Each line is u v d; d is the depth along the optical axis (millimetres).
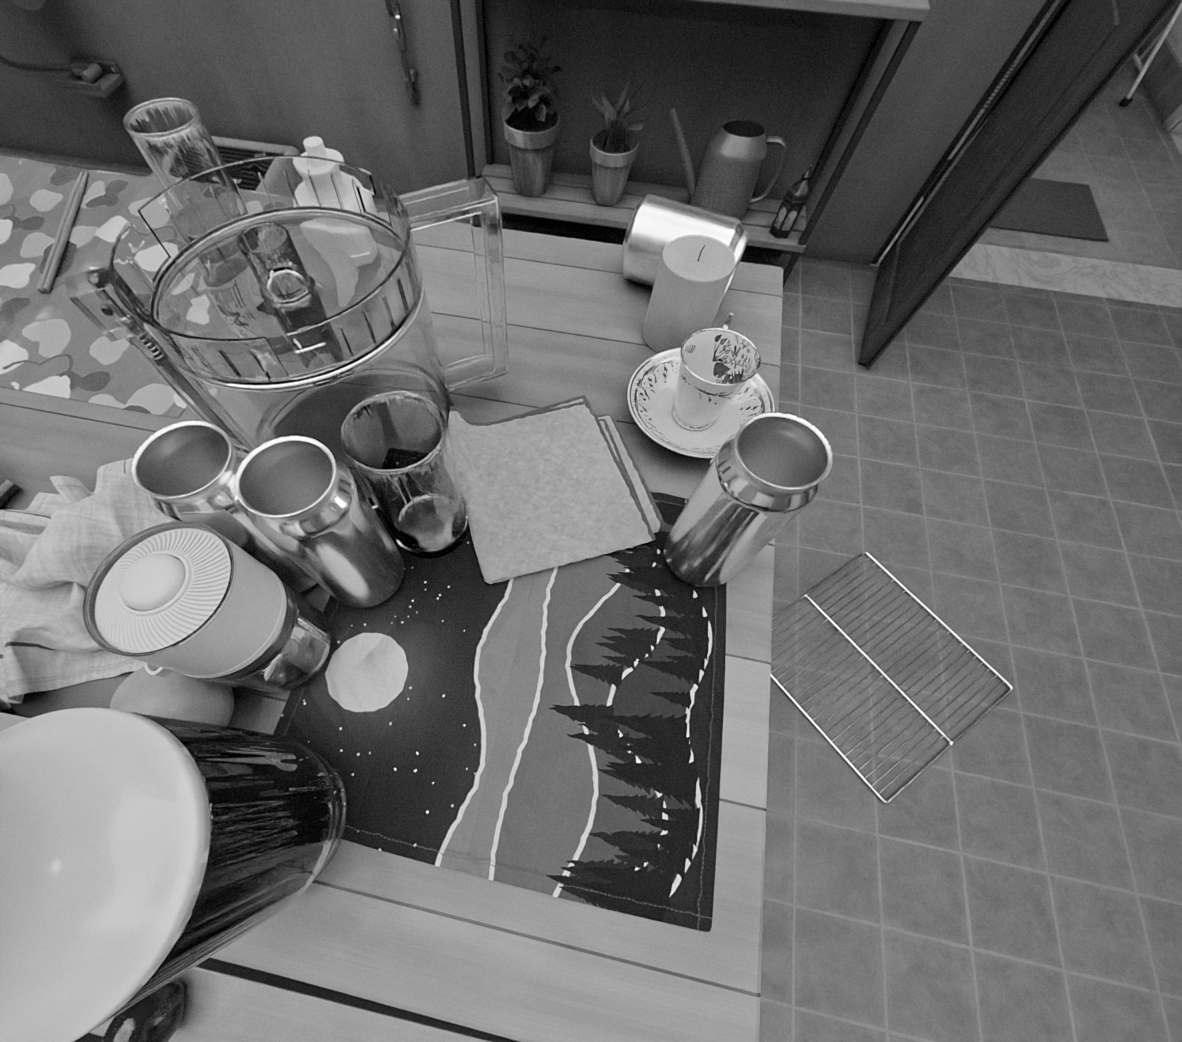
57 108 1707
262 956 255
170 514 230
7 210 499
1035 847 953
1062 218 1709
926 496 1268
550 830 277
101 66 1552
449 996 249
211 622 203
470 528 338
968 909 912
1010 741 1030
